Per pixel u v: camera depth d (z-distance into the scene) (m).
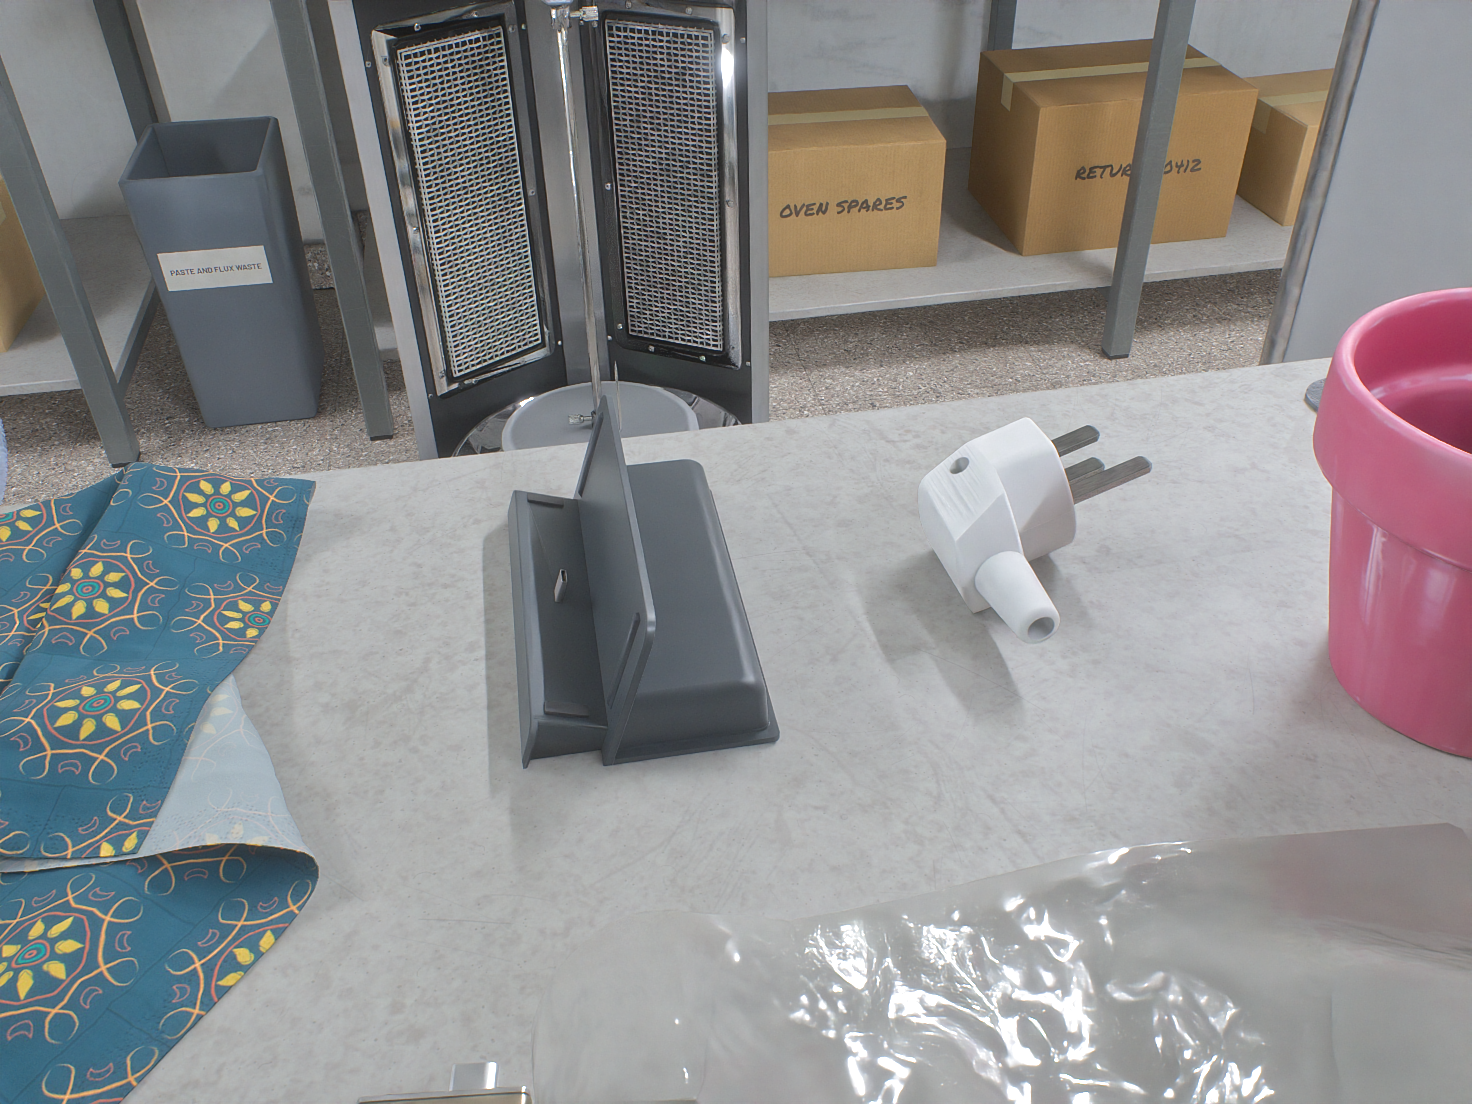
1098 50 2.411
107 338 2.122
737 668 0.471
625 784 0.461
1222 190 2.319
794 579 0.553
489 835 0.444
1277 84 2.484
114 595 0.517
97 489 0.592
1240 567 0.556
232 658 0.498
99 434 2.035
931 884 0.424
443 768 0.469
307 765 0.471
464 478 0.619
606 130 1.682
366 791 0.461
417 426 1.765
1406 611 0.439
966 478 0.526
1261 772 0.462
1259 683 0.498
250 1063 0.378
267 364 2.111
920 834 0.441
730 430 0.650
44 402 2.241
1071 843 0.437
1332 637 0.494
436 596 0.548
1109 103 2.188
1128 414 0.657
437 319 1.696
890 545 0.572
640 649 0.441
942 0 2.644
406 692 0.501
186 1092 0.371
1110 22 2.736
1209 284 2.541
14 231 2.161
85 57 2.417
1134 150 2.119
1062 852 0.434
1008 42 2.658
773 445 0.639
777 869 0.430
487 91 1.597
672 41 1.572
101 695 0.472
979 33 2.697
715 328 1.779
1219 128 2.249
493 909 0.419
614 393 1.762
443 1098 0.337
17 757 0.451
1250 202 2.494
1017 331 2.401
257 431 2.157
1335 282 1.488
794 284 2.252
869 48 2.671
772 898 0.421
